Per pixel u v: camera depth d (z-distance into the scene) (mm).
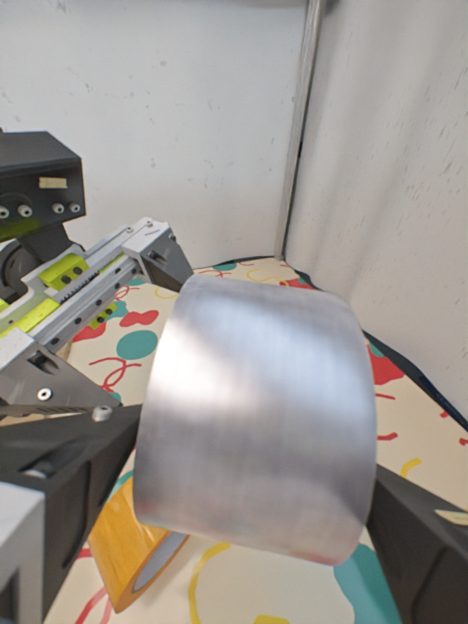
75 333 189
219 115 574
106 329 567
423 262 403
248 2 480
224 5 471
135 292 689
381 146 439
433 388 589
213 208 699
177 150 584
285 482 74
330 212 598
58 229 169
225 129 598
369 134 452
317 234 673
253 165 674
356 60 454
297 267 777
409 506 67
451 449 353
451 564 53
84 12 426
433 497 75
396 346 500
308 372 81
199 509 80
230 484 76
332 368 82
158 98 519
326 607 240
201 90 530
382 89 413
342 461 73
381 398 418
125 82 495
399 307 465
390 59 392
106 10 432
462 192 334
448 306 395
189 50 486
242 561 265
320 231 659
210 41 491
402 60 376
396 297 463
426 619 56
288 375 81
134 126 541
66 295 170
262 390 79
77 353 508
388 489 74
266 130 628
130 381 452
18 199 132
